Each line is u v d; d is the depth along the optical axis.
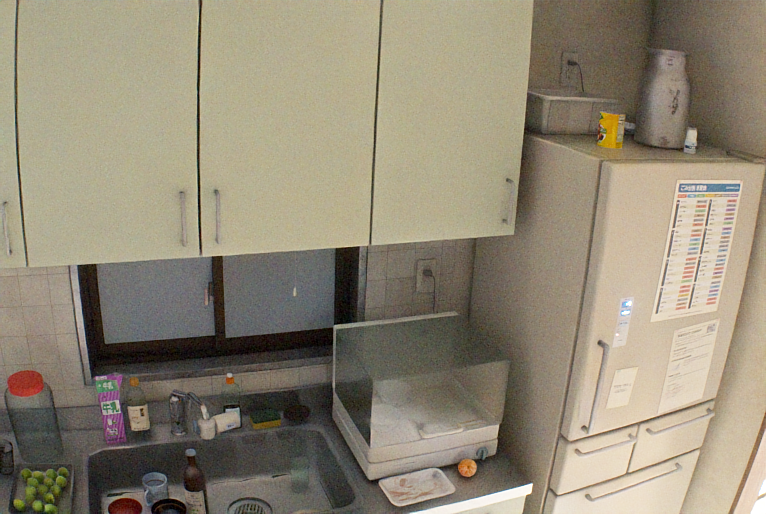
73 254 1.546
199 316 2.218
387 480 1.915
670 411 2.056
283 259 2.246
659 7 2.384
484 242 2.328
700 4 2.184
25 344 1.896
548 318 1.987
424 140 1.814
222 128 1.607
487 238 2.307
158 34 1.486
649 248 1.806
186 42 1.517
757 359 2.040
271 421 2.177
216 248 1.683
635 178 1.718
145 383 2.085
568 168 1.858
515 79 1.864
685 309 1.935
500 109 1.873
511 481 1.964
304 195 1.732
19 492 1.640
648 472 2.111
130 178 1.554
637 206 1.747
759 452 2.014
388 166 1.796
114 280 2.075
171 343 2.196
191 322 2.213
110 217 1.560
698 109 2.256
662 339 1.933
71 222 1.525
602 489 2.039
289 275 2.269
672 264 1.857
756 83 1.991
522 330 2.125
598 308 1.793
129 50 1.471
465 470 1.965
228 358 2.231
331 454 2.080
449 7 1.734
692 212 1.833
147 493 1.950
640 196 1.741
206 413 1.871
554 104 2.046
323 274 2.314
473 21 1.770
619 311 1.827
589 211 1.781
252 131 1.637
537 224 2.019
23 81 1.390
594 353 1.836
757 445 2.008
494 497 1.908
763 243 2.014
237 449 2.123
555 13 2.274
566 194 1.874
